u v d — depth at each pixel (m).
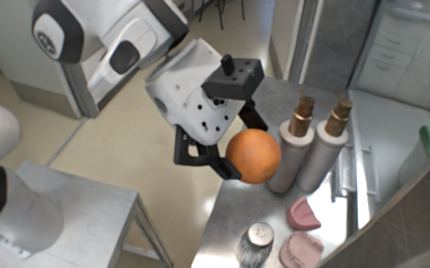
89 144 1.779
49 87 1.772
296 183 0.496
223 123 0.289
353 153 0.531
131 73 2.364
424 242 0.074
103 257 0.547
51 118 1.964
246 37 3.081
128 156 1.720
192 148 1.795
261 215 0.447
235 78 0.229
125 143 1.802
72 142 1.785
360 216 0.412
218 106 0.286
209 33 3.130
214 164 0.297
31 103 2.080
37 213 0.501
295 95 0.697
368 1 0.509
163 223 1.395
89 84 0.228
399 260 0.085
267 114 0.636
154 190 1.544
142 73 2.446
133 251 1.137
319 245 0.381
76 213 0.622
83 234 0.582
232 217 0.443
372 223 0.121
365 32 0.581
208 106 0.277
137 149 1.768
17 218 0.450
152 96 0.267
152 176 1.616
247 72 0.231
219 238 0.414
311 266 0.365
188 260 1.253
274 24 2.479
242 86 0.225
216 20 3.462
